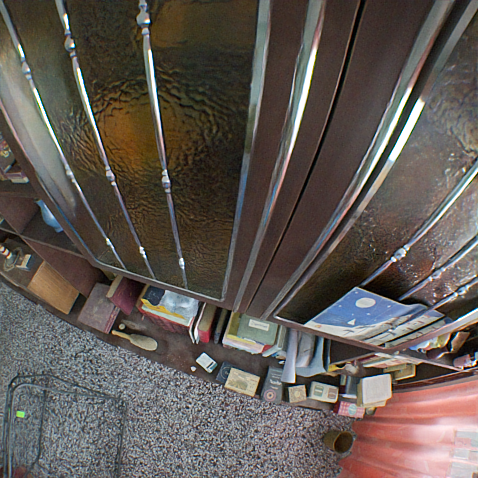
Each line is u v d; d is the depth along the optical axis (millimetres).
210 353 1104
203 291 452
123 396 1599
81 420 1463
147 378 1682
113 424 1476
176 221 271
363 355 535
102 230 352
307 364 860
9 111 132
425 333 266
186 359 1089
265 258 279
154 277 465
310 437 1412
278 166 127
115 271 522
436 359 418
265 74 91
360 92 75
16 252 891
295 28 53
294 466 1293
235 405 1582
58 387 1586
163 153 179
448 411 498
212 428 1493
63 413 1472
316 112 104
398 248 172
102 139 180
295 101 83
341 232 183
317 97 94
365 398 744
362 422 1296
